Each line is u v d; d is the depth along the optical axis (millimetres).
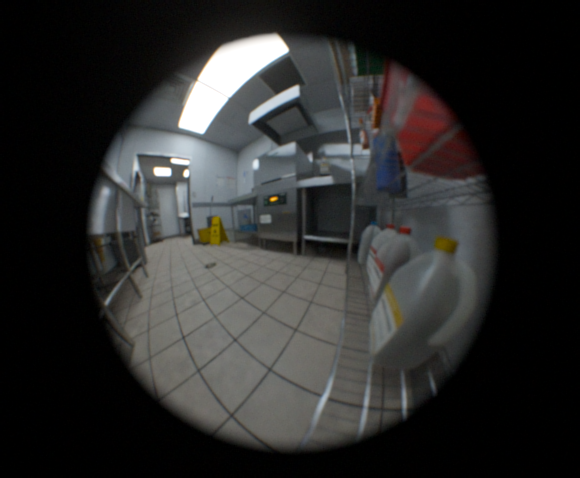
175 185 2980
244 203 2044
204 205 1957
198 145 1365
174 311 345
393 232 352
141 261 459
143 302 269
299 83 578
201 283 670
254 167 2178
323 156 1425
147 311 238
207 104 603
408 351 68
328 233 1373
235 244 1927
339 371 201
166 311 317
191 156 1340
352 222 741
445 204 142
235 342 308
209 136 1385
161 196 2503
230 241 2199
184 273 763
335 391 136
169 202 2925
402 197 303
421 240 298
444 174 60
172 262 955
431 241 229
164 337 184
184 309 389
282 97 667
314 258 1238
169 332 221
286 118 1064
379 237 417
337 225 1625
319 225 1778
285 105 865
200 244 1954
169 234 3162
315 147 1433
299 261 1162
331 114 1079
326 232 1462
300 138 1497
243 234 2440
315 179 947
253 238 2480
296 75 445
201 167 1642
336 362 143
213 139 1534
